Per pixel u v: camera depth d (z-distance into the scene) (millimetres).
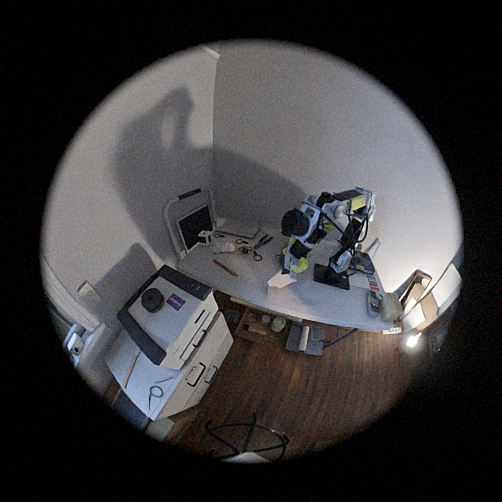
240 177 853
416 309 601
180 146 522
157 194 528
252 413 432
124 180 325
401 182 378
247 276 605
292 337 974
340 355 756
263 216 977
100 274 300
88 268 237
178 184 636
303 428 254
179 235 774
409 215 442
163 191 557
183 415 236
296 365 762
